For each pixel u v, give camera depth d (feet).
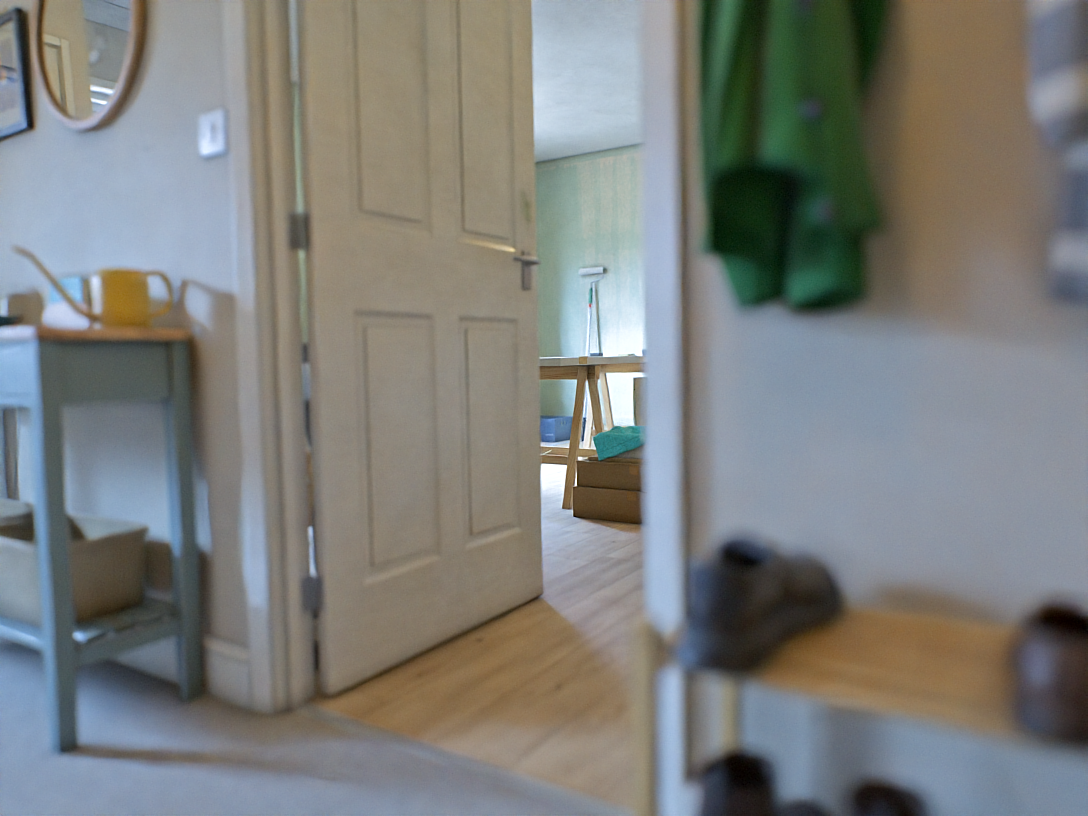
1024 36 2.775
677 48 3.435
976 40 2.856
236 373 5.335
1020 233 2.817
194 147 5.439
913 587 3.083
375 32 5.795
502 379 7.200
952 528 2.995
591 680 5.777
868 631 2.782
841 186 2.647
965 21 2.871
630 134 20.142
